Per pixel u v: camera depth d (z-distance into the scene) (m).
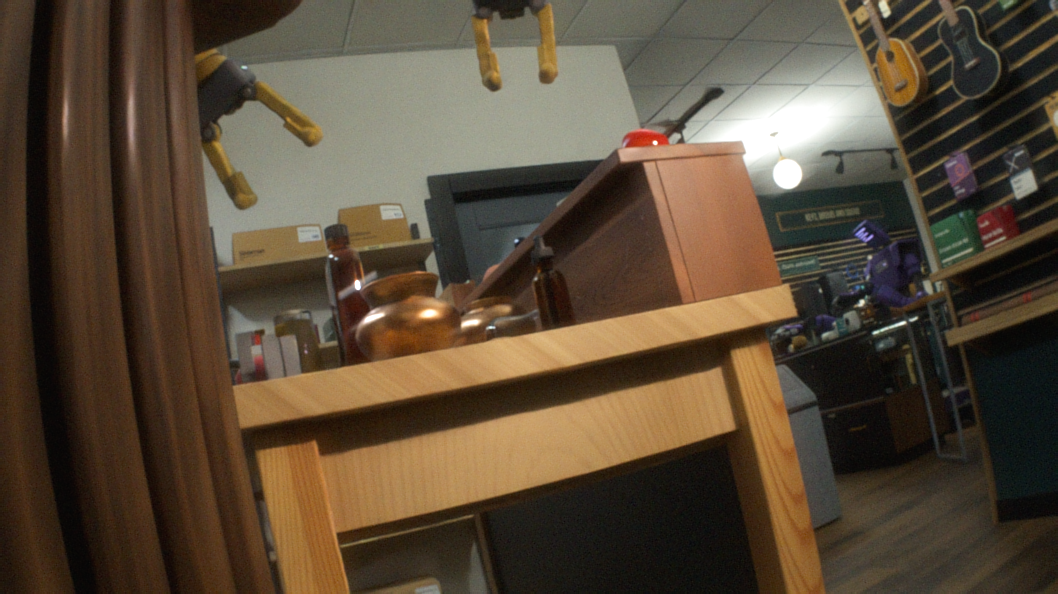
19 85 0.133
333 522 0.695
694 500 1.022
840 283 8.387
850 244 9.034
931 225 2.554
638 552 1.196
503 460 0.781
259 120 3.644
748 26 4.540
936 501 3.118
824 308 7.958
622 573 1.261
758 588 0.898
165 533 0.168
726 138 6.567
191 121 0.243
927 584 2.035
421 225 3.767
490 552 1.953
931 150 2.495
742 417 0.875
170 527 0.168
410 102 3.930
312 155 3.685
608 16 4.121
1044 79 1.949
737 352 0.882
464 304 1.483
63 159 0.149
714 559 0.989
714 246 0.875
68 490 0.136
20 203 0.129
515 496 0.816
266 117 3.660
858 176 8.980
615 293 0.981
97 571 0.131
